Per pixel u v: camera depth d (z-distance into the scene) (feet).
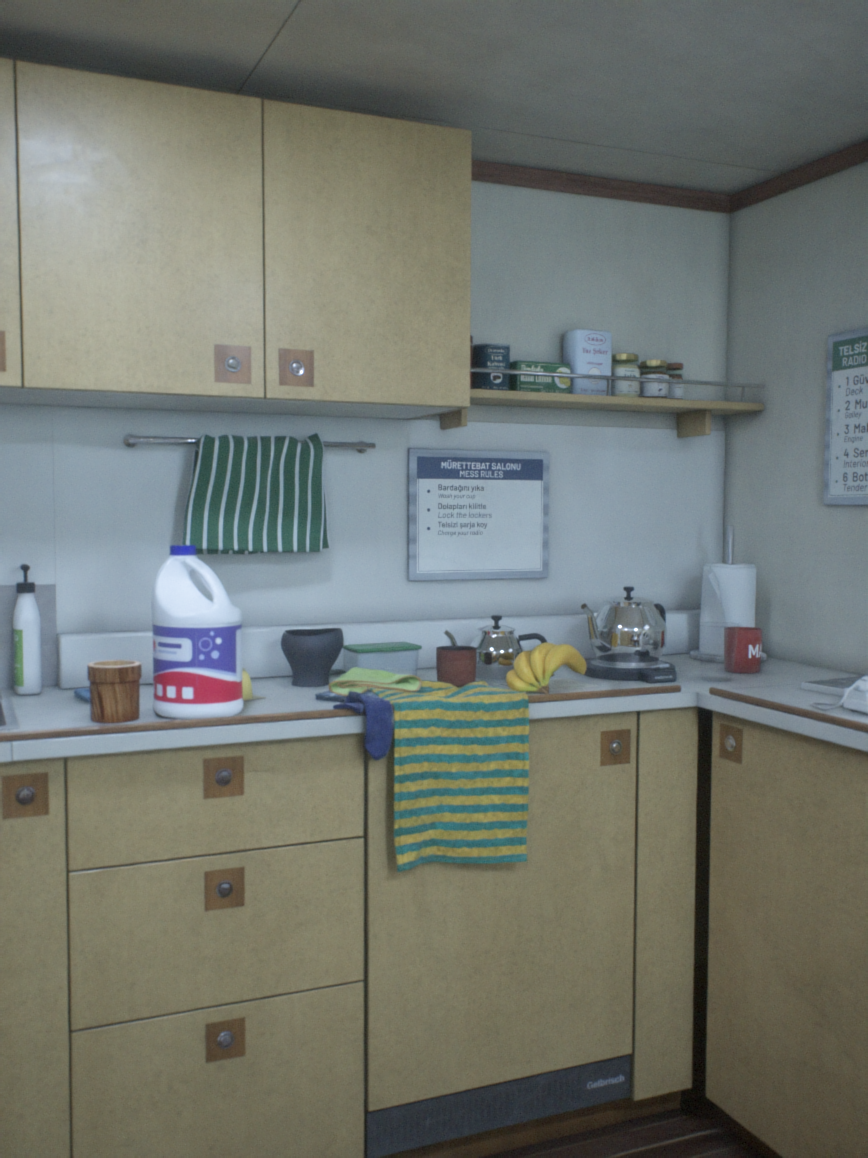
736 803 6.955
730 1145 7.242
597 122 7.476
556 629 8.553
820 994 6.316
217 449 7.343
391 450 8.160
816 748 6.293
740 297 9.115
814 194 8.315
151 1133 6.036
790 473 8.615
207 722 5.941
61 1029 5.814
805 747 6.375
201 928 6.071
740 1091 6.994
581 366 8.447
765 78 6.721
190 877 6.029
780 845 6.591
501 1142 7.144
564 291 8.656
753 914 6.833
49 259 6.196
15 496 7.171
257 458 7.474
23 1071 5.753
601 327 8.806
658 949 7.275
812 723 6.215
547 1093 7.037
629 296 8.888
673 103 7.129
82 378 6.303
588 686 7.361
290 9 5.813
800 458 8.510
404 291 7.027
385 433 8.134
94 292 6.299
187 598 6.221
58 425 7.245
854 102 7.116
